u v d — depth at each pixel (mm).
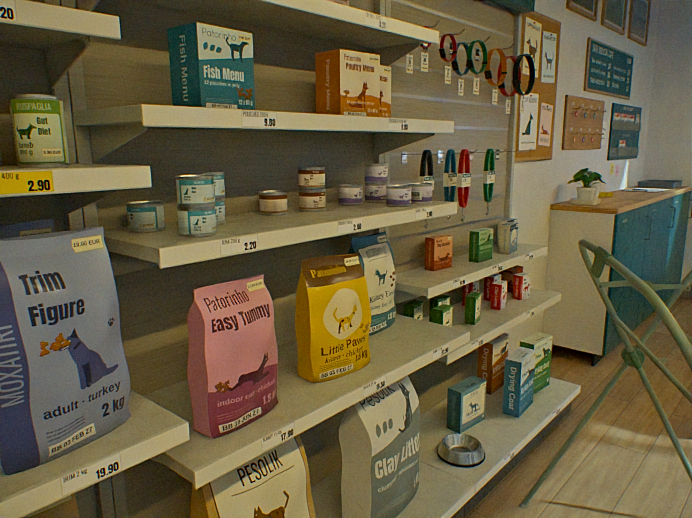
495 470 1907
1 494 760
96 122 1015
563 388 2500
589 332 3067
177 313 1332
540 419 2220
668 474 2081
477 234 2164
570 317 3124
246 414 1142
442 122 1589
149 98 1209
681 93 4250
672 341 3481
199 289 1055
